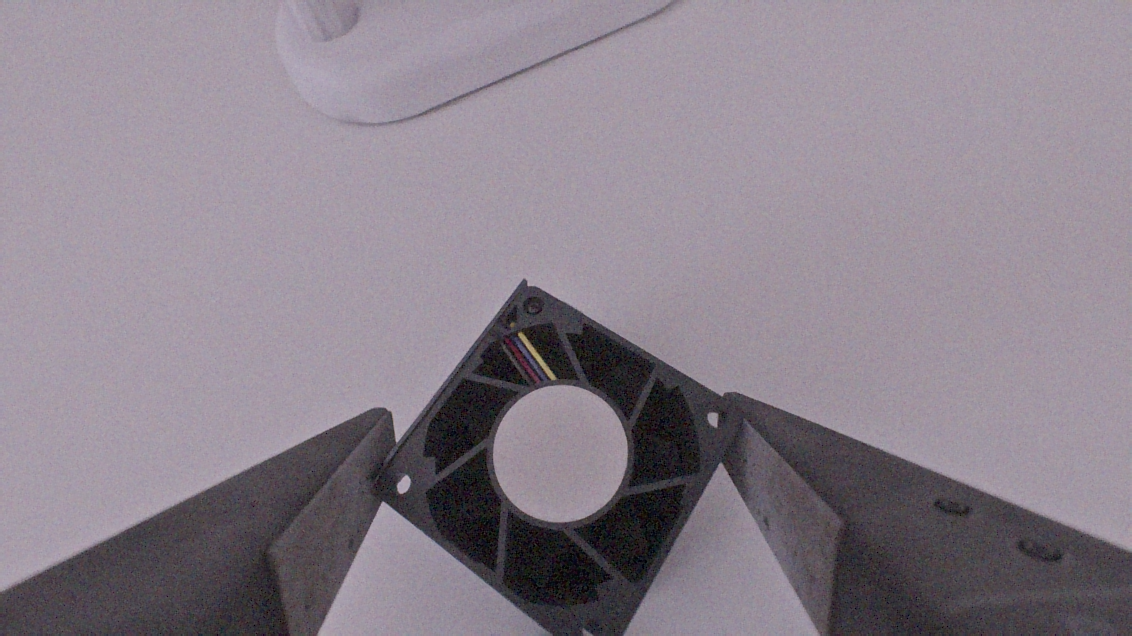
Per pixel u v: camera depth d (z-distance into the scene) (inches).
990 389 6.62
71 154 8.95
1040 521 3.02
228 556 2.99
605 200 7.99
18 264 8.17
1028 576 2.58
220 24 9.94
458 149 8.51
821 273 7.34
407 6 8.34
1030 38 8.68
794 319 7.11
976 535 2.91
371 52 8.01
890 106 8.33
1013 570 2.62
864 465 3.76
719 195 7.90
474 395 5.18
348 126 8.82
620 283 7.46
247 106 9.12
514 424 4.73
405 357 7.23
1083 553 2.73
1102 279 7.07
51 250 8.23
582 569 5.14
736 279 7.38
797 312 7.14
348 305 7.58
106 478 6.84
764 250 7.52
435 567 6.22
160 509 6.66
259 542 3.15
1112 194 7.53
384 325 7.43
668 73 8.85
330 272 7.80
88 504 6.73
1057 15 8.83
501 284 7.56
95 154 8.92
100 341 7.59
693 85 8.72
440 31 8.10
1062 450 6.30
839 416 6.60
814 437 4.26
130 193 8.56
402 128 8.74
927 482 3.49
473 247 7.81
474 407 5.34
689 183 8.01
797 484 3.68
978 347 6.82
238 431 6.97
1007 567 2.65
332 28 8.03
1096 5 8.87
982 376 6.68
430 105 8.62
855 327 7.02
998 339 6.85
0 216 8.54
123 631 2.43
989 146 7.95
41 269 8.11
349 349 7.32
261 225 8.18
